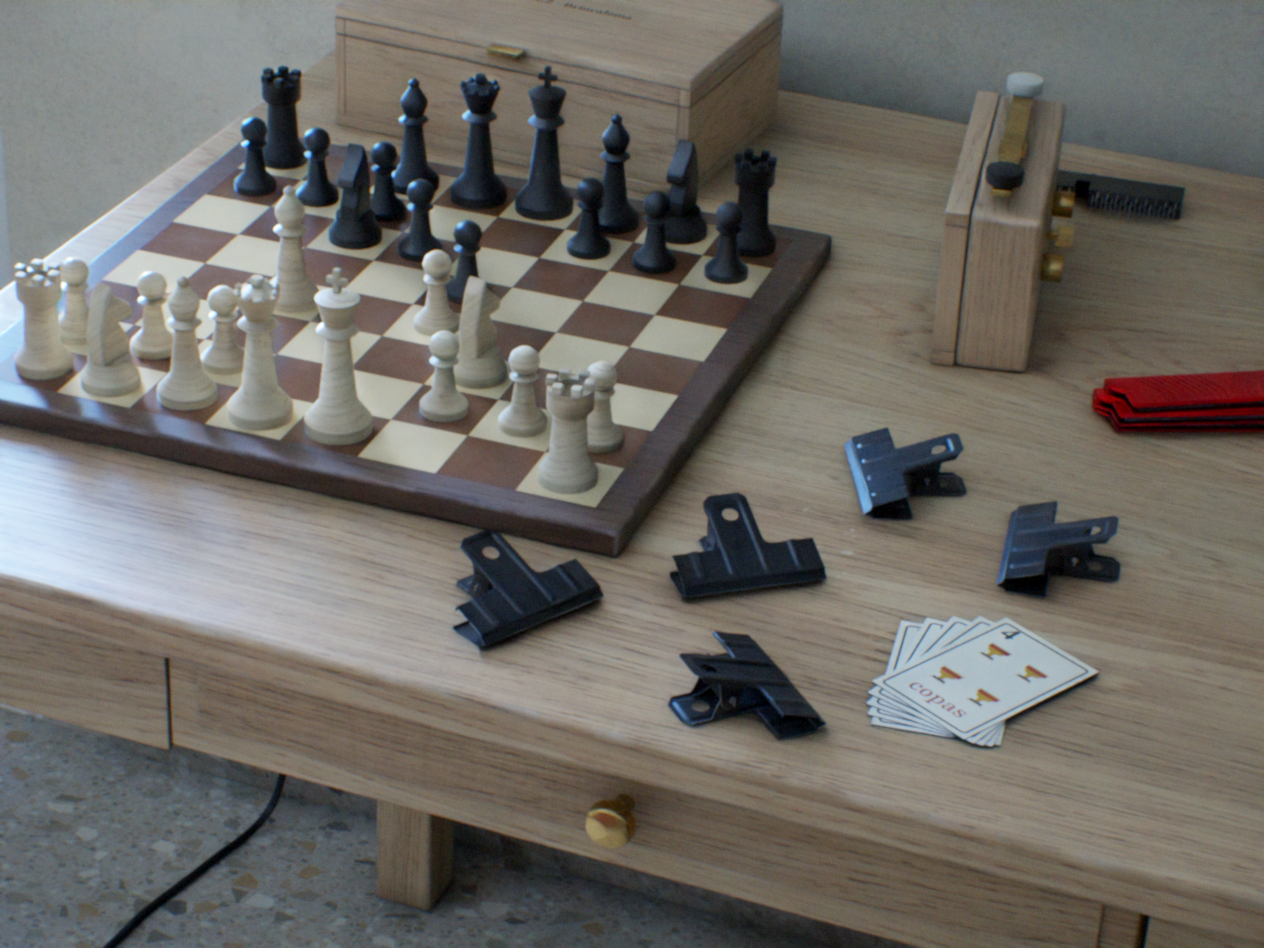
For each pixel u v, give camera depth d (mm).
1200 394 1632
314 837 2518
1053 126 1771
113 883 2450
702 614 1453
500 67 1903
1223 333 1755
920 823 1316
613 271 1757
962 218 1655
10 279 2473
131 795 2560
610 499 1517
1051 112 1791
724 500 1501
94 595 1445
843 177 1935
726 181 1921
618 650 1421
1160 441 1632
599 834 1413
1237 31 1948
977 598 1478
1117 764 1355
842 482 1576
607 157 1788
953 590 1483
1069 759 1356
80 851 2487
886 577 1492
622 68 1865
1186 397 1628
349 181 1748
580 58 1875
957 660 1420
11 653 1548
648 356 1661
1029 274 1663
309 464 1537
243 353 1626
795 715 1355
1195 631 1459
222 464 1553
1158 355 1725
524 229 1804
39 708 1559
